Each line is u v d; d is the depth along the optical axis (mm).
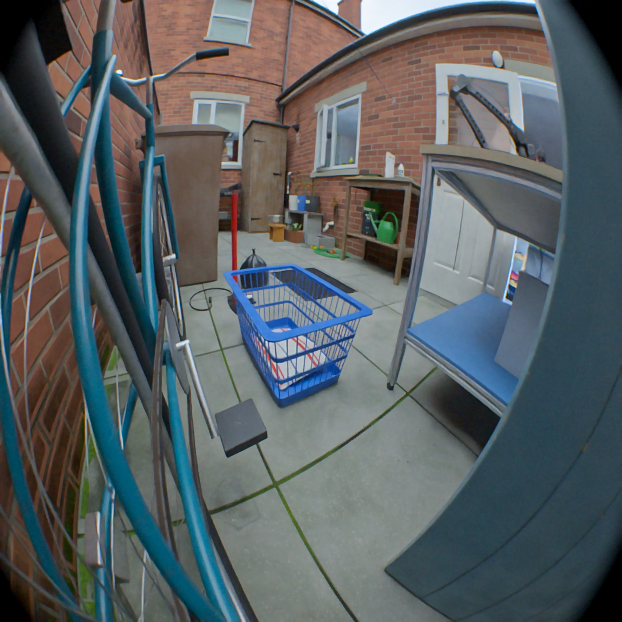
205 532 125
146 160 488
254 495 449
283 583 283
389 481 487
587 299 58
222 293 1472
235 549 328
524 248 2126
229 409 422
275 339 517
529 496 100
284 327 1135
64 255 370
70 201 85
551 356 93
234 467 498
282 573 301
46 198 55
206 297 1401
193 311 1207
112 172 173
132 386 274
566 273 75
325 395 761
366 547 349
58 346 324
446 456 530
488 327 778
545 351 98
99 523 88
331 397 754
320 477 503
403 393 781
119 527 263
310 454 560
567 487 60
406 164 2049
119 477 61
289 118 3991
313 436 612
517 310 455
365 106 2309
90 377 64
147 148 505
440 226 1712
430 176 519
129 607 92
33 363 198
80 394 414
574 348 73
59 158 55
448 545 184
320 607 245
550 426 91
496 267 1356
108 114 129
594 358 53
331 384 800
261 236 3905
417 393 780
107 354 706
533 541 80
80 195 71
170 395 261
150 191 467
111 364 705
